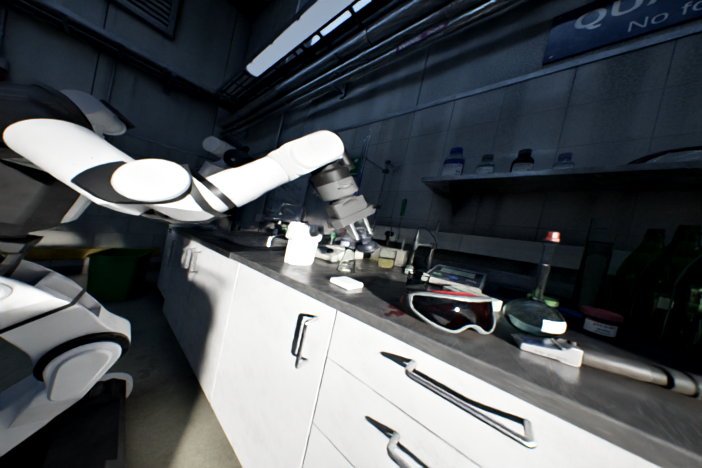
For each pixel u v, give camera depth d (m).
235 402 0.645
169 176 0.246
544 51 0.777
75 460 0.500
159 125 2.265
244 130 2.279
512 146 0.803
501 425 0.224
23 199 0.359
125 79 2.020
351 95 1.406
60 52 1.723
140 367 0.978
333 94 1.528
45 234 1.830
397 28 1.117
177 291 1.205
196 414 0.788
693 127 0.556
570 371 0.241
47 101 0.284
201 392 0.885
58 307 0.435
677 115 0.574
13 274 0.460
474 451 0.263
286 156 0.318
